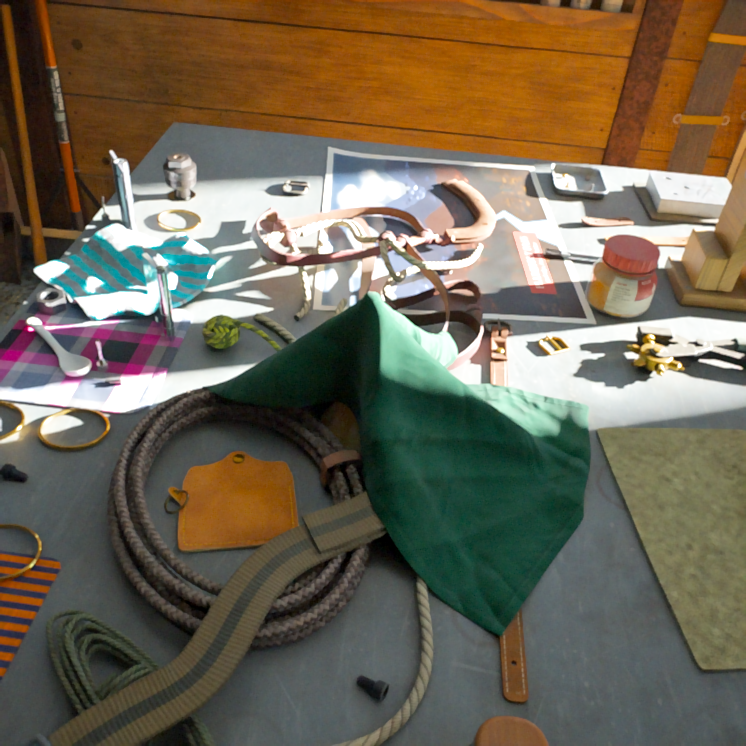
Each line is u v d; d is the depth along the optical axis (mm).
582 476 713
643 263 900
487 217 1117
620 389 838
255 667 556
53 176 2670
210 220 1077
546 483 715
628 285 916
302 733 520
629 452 754
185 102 2462
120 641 545
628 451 755
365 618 593
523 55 2264
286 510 667
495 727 489
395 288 967
